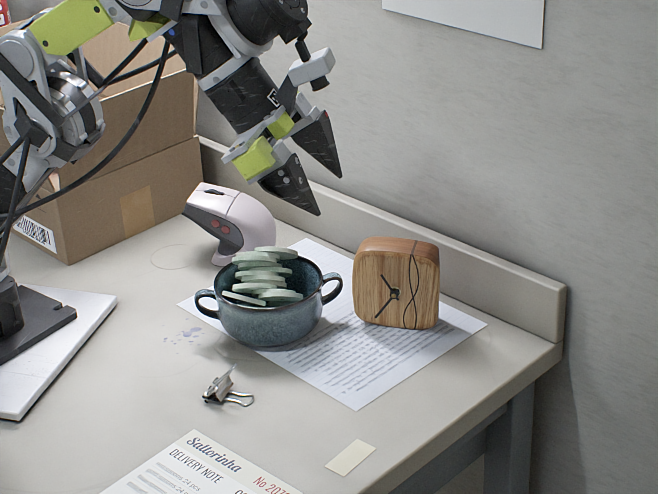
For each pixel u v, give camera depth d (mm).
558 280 1202
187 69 975
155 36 970
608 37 1040
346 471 1053
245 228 1356
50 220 1395
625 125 1064
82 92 1066
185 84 1430
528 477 1318
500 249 1245
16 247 1457
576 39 1066
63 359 1211
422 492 1223
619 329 1168
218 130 1540
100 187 1404
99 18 970
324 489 1034
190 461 1072
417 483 1209
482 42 1149
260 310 1186
